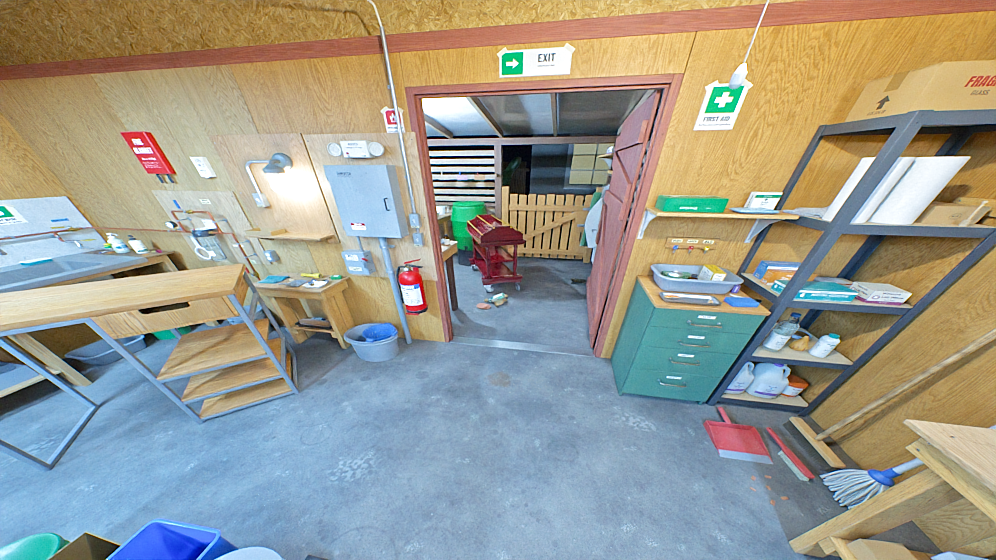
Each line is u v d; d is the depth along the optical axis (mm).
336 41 1333
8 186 1912
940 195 1224
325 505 1252
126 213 2176
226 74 1495
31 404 1787
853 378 1477
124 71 1575
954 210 1058
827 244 1130
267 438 1560
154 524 924
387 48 1315
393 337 2106
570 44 1201
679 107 1260
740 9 1066
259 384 1869
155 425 1640
